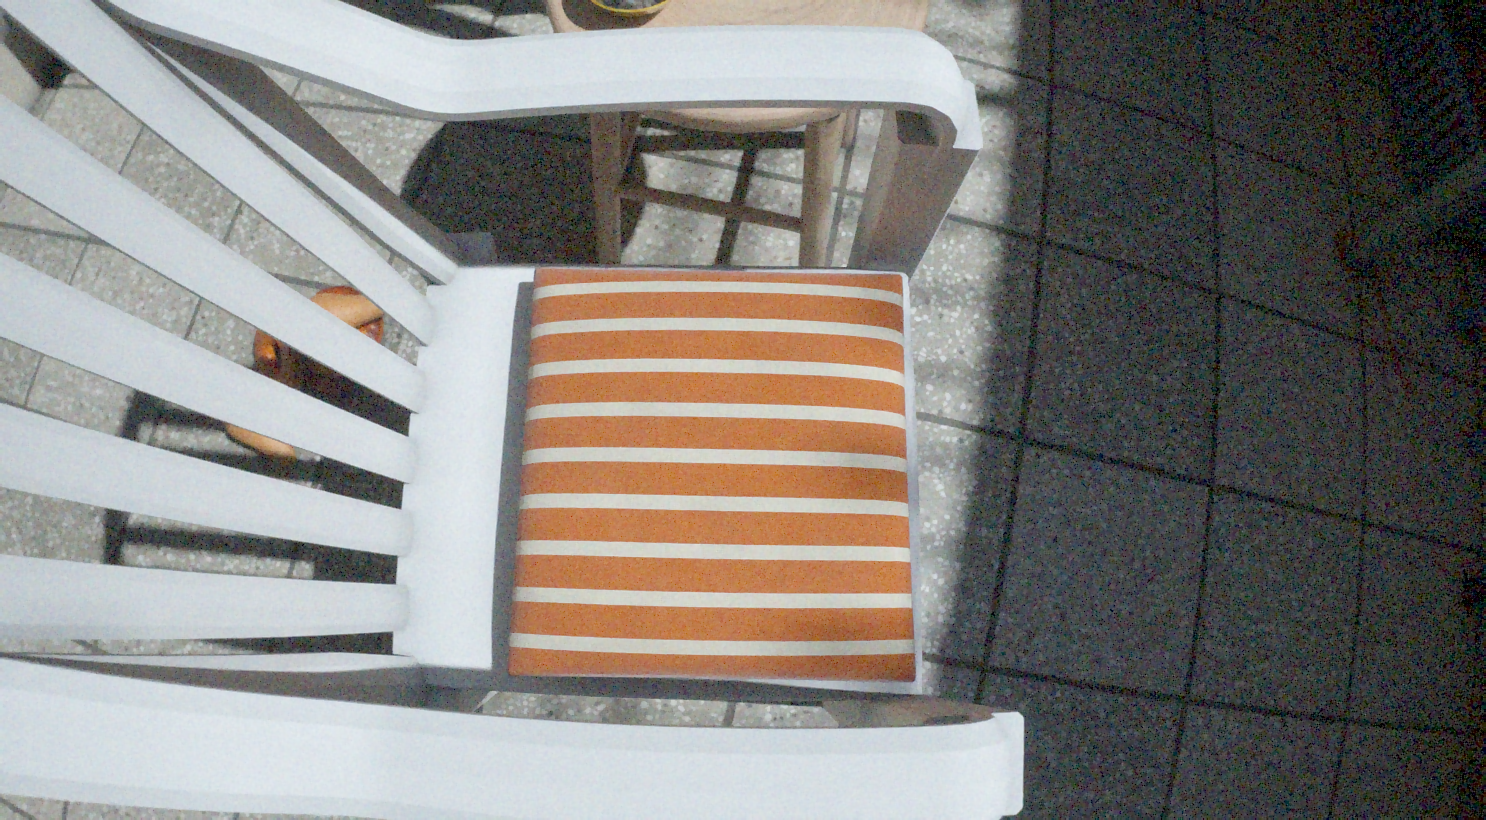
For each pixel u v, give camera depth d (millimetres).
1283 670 937
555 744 310
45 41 238
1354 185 1138
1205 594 964
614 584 488
